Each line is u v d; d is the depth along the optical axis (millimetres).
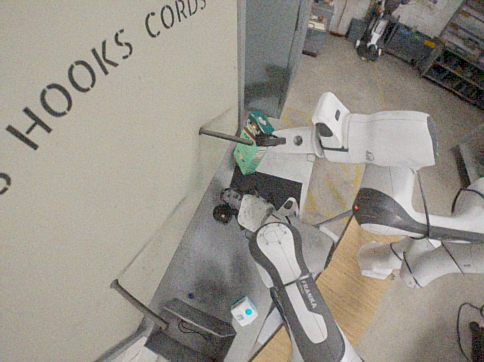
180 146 377
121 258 274
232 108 623
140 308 231
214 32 330
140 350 548
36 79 94
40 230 124
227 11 338
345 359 134
